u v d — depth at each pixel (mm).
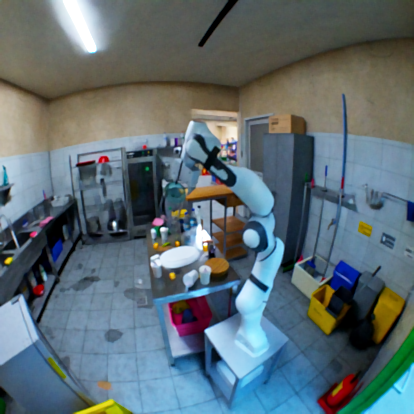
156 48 1984
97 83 2749
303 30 1307
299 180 2236
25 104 1724
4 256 1074
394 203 1100
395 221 1089
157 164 3796
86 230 3556
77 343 1228
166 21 1396
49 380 443
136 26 1382
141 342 1444
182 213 2053
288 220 2326
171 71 2910
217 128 13300
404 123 836
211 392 1008
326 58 1598
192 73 3087
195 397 966
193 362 1286
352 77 1329
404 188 961
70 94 2753
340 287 1399
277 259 696
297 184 2238
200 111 6674
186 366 1245
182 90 3578
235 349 860
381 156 1212
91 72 2205
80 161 3201
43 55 1142
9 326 418
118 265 2639
